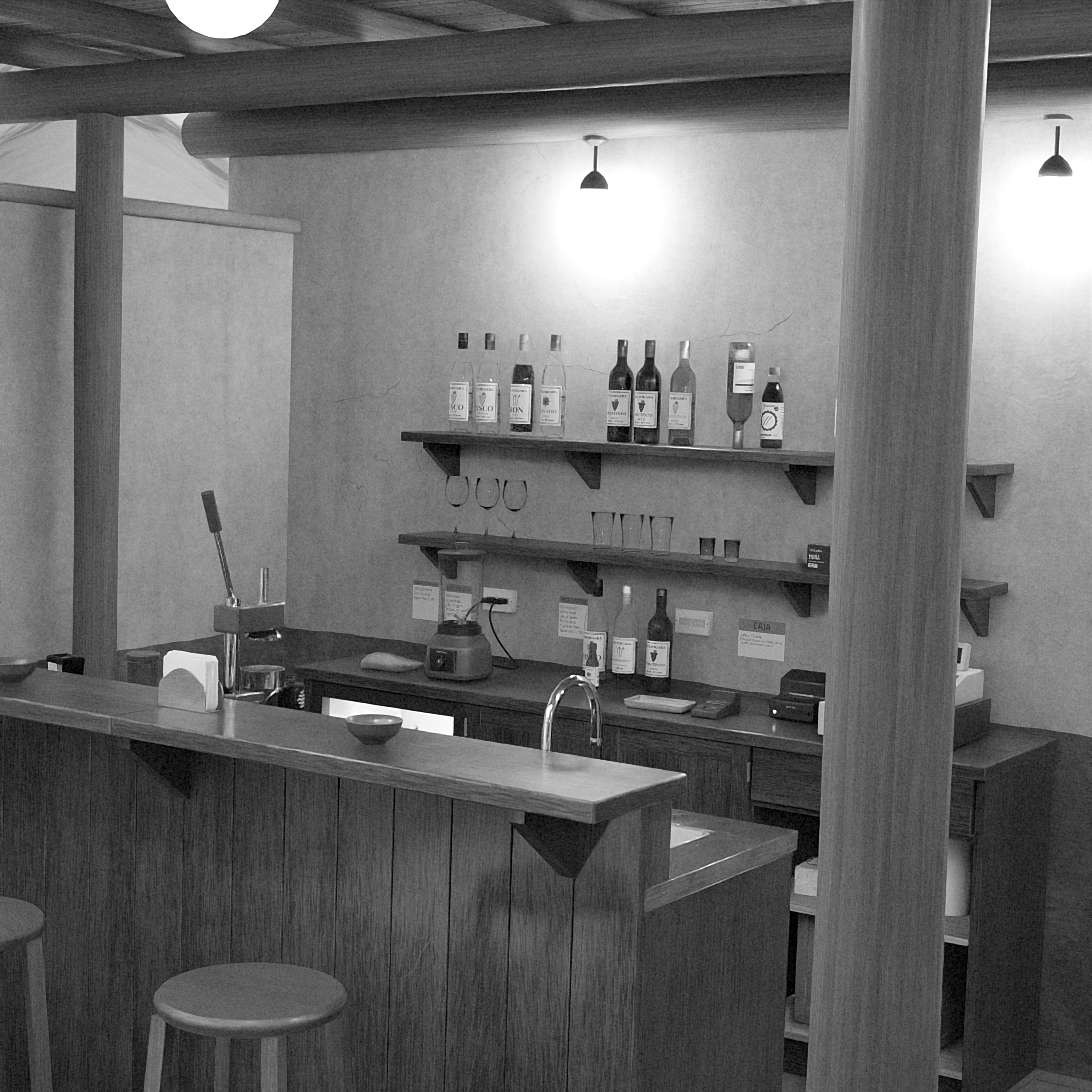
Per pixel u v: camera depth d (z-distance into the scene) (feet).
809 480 18.037
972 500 17.320
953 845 16.500
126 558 19.834
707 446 18.507
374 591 21.177
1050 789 17.019
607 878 11.385
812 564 17.769
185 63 17.578
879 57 6.138
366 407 21.100
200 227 20.348
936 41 6.068
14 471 18.550
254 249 21.046
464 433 19.900
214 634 20.984
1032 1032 17.111
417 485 20.770
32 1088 12.149
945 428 6.201
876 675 6.260
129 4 17.112
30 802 14.132
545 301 19.734
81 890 13.882
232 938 13.086
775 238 18.260
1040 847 16.918
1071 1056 17.088
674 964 11.679
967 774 15.687
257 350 21.205
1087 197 16.600
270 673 13.883
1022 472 17.050
